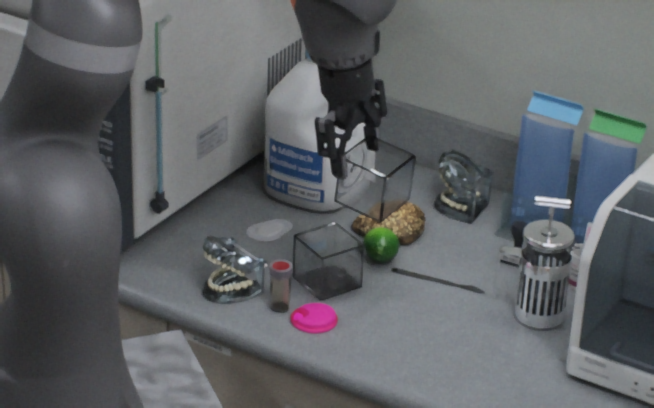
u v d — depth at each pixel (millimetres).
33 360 2129
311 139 2738
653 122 2695
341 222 2776
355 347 2471
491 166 2874
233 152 2831
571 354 2395
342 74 2298
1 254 2061
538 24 2732
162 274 2621
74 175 2037
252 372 2548
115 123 2511
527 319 2523
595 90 2727
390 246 2642
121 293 2595
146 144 2598
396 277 2638
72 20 1958
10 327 2118
